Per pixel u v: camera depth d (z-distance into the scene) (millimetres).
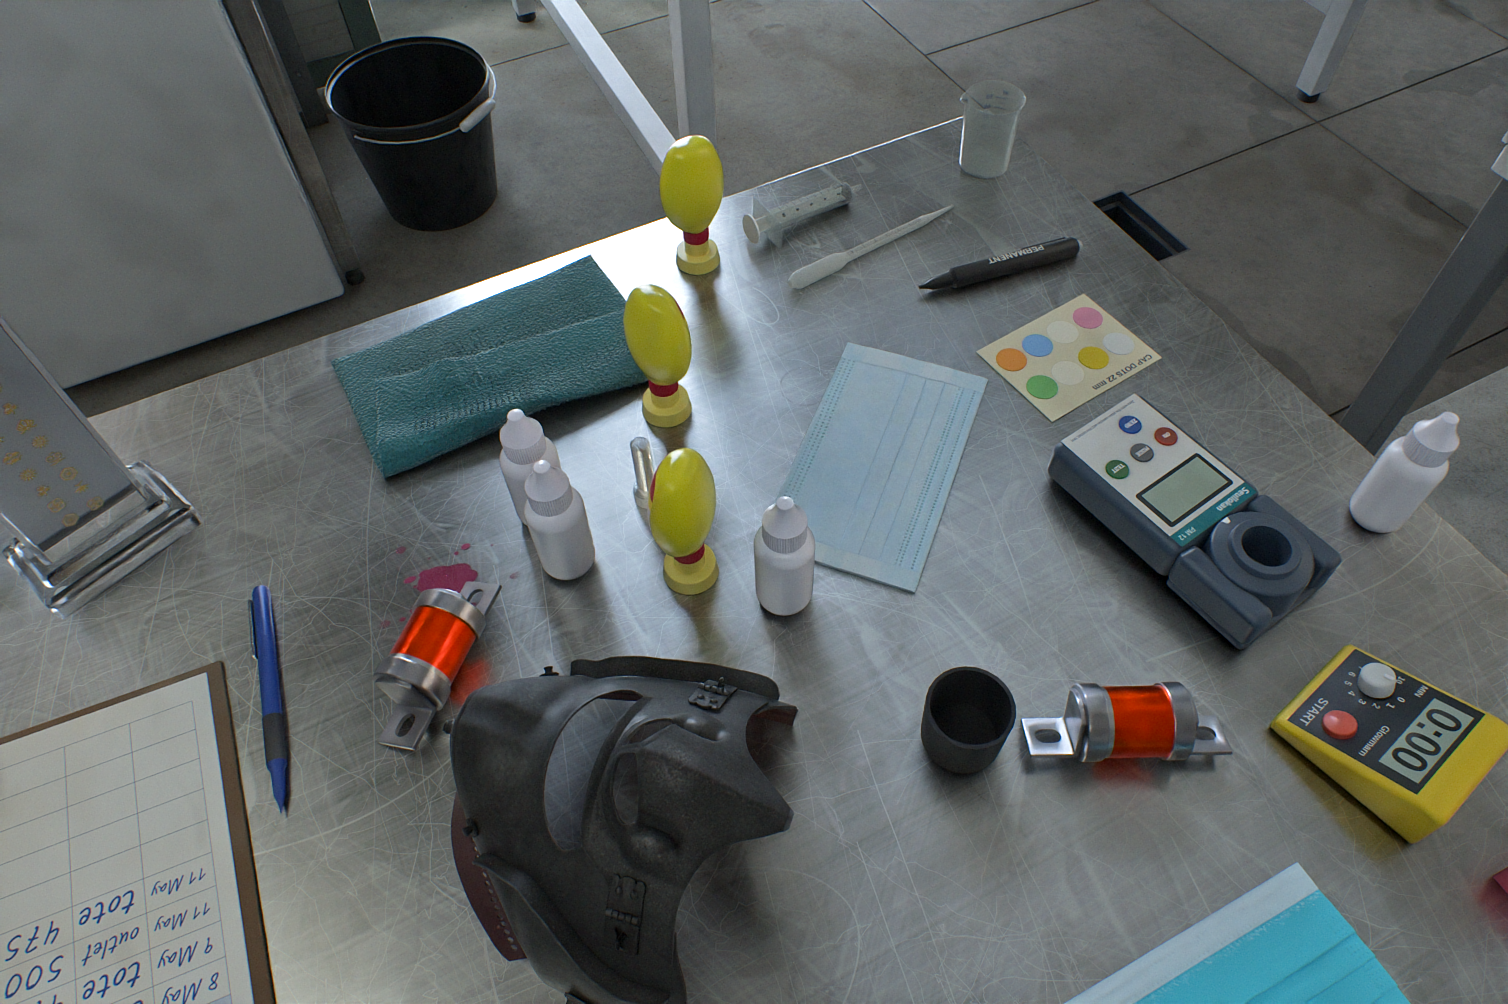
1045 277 764
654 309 607
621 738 444
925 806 533
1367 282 1908
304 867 518
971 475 658
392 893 510
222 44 1464
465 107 1828
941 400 692
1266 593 566
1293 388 698
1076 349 719
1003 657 583
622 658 496
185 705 565
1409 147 2143
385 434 662
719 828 421
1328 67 2170
